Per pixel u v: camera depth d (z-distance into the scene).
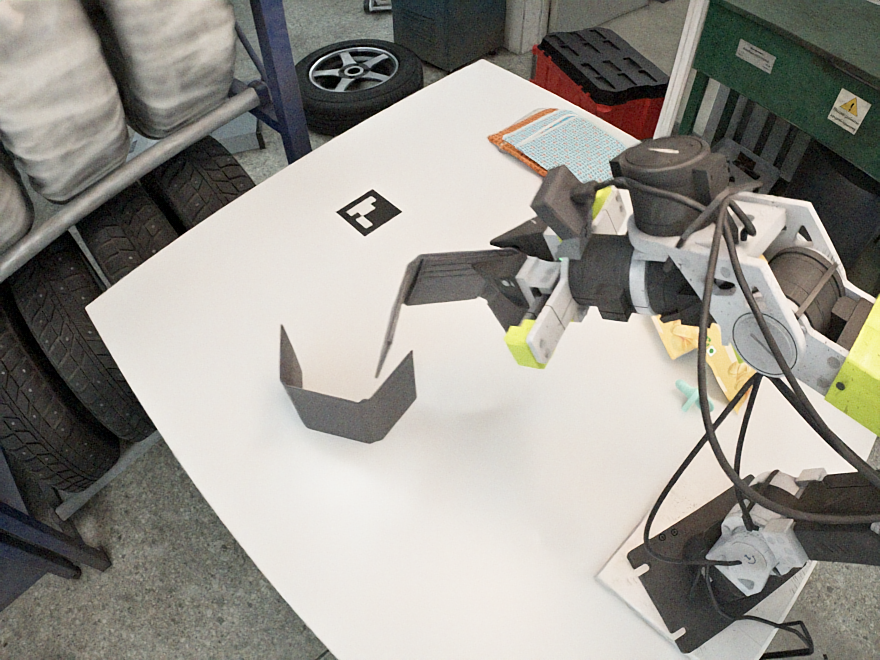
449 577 0.550
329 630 0.518
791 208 0.299
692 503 0.567
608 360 0.689
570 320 0.410
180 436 0.638
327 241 0.805
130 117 0.929
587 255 0.390
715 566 0.465
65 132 0.670
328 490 0.603
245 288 0.761
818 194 1.470
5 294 1.041
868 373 0.242
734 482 0.246
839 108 1.164
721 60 1.352
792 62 1.190
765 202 0.313
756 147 2.025
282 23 0.813
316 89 2.180
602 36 2.245
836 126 1.201
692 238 0.314
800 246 0.299
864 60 1.081
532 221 0.453
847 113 1.154
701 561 0.420
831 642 1.154
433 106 0.986
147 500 1.429
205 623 1.247
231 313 0.738
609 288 0.376
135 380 0.681
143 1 0.637
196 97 0.848
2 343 0.922
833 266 0.282
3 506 0.936
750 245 0.287
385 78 2.234
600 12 2.783
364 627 0.520
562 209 0.353
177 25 0.697
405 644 0.511
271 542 0.570
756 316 0.266
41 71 0.583
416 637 0.515
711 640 0.482
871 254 1.708
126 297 0.758
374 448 0.631
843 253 1.535
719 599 0.478
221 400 0.665
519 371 0.683
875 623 1.169
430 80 2.506
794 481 0.409
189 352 0.704
